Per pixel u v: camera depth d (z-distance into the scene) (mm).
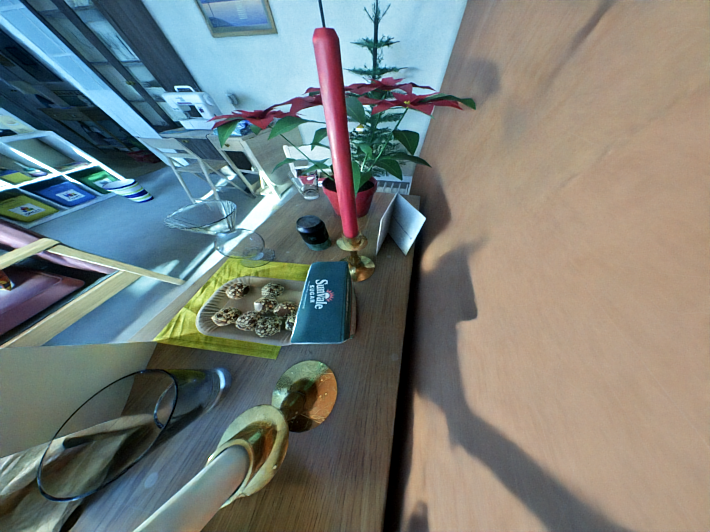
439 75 1288
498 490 78
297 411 165
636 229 56
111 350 209
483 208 160
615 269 59
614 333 55
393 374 226
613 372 53
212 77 1606
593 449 53
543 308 80
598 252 65
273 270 349
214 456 95
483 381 104
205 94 1305
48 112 2602
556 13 130
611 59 79
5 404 141
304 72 1435
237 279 317
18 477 144
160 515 62
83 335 931
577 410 59
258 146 1438
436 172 472
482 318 120
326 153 1133
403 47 1201
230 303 298
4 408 141
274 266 356
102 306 1049
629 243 57
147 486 166
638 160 60
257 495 162
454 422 120
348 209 174
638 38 71
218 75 1582
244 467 91
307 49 1309
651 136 59
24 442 144
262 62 1433
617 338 54
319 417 194
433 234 321
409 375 241
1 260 586
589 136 80
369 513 154
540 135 112
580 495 53
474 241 160
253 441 101
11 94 2738
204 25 1308
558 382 66
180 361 240
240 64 1475
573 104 93
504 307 103
